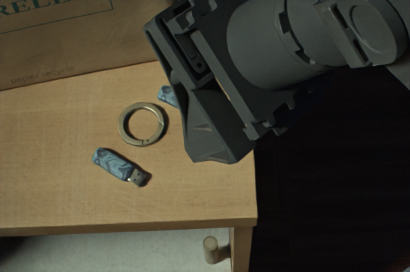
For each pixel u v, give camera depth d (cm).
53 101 68.9
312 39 40.0
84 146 67.8
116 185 66.8
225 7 45.0
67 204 65.9
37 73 67.2
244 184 67.9
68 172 66.8
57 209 65.6
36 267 101.4
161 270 103.0
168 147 68.4
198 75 45.5
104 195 66.5
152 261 103.3
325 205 164.9
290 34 40.8
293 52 41.5
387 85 175.5
